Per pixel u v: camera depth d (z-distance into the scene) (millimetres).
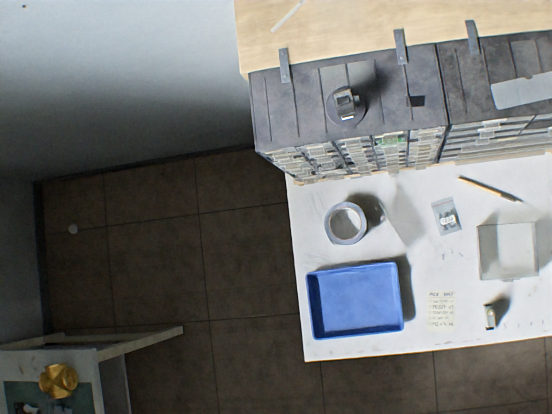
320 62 960
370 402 2121
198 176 2343
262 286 2249
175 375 2309
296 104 965
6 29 970
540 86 871
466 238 1369
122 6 971
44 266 2459
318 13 967
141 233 2385
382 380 2117
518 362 2001
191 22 1083
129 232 2399
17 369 1609
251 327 2248
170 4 993
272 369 2217
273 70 978
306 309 1449
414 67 922
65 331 2438
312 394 2174
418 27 925
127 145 2034
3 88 1273
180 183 2359
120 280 2394
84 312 2427
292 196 1477
